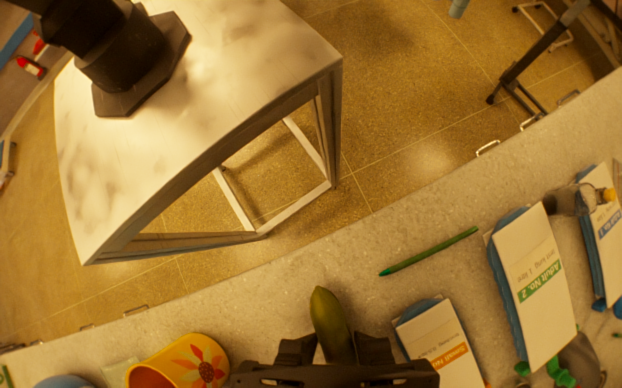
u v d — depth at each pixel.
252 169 1.242
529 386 0.176
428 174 1.132
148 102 0.279
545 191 0.235
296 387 0.131
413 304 0.233
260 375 0.134
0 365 0.283
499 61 1.181
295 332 0.248
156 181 0.256
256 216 1.199
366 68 1.265
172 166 0.256
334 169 0.799
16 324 1.336
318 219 1.161
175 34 0.285
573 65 1.105
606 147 0.225
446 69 1.211
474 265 0.236
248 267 1.161
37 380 0.274
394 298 0.242
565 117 0.244
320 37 0.262
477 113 1.149
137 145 0.269
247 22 0.281
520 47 1.179
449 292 0.235
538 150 0.245
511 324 0.205
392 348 0.232
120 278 1.239
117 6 0.208
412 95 1.208
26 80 1.534
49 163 1.525
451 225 0.247
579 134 0.237
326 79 0.278
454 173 0.256
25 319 1.322
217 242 0.653
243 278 0.265
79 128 0.296
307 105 1.265
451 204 0.251
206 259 1.193
